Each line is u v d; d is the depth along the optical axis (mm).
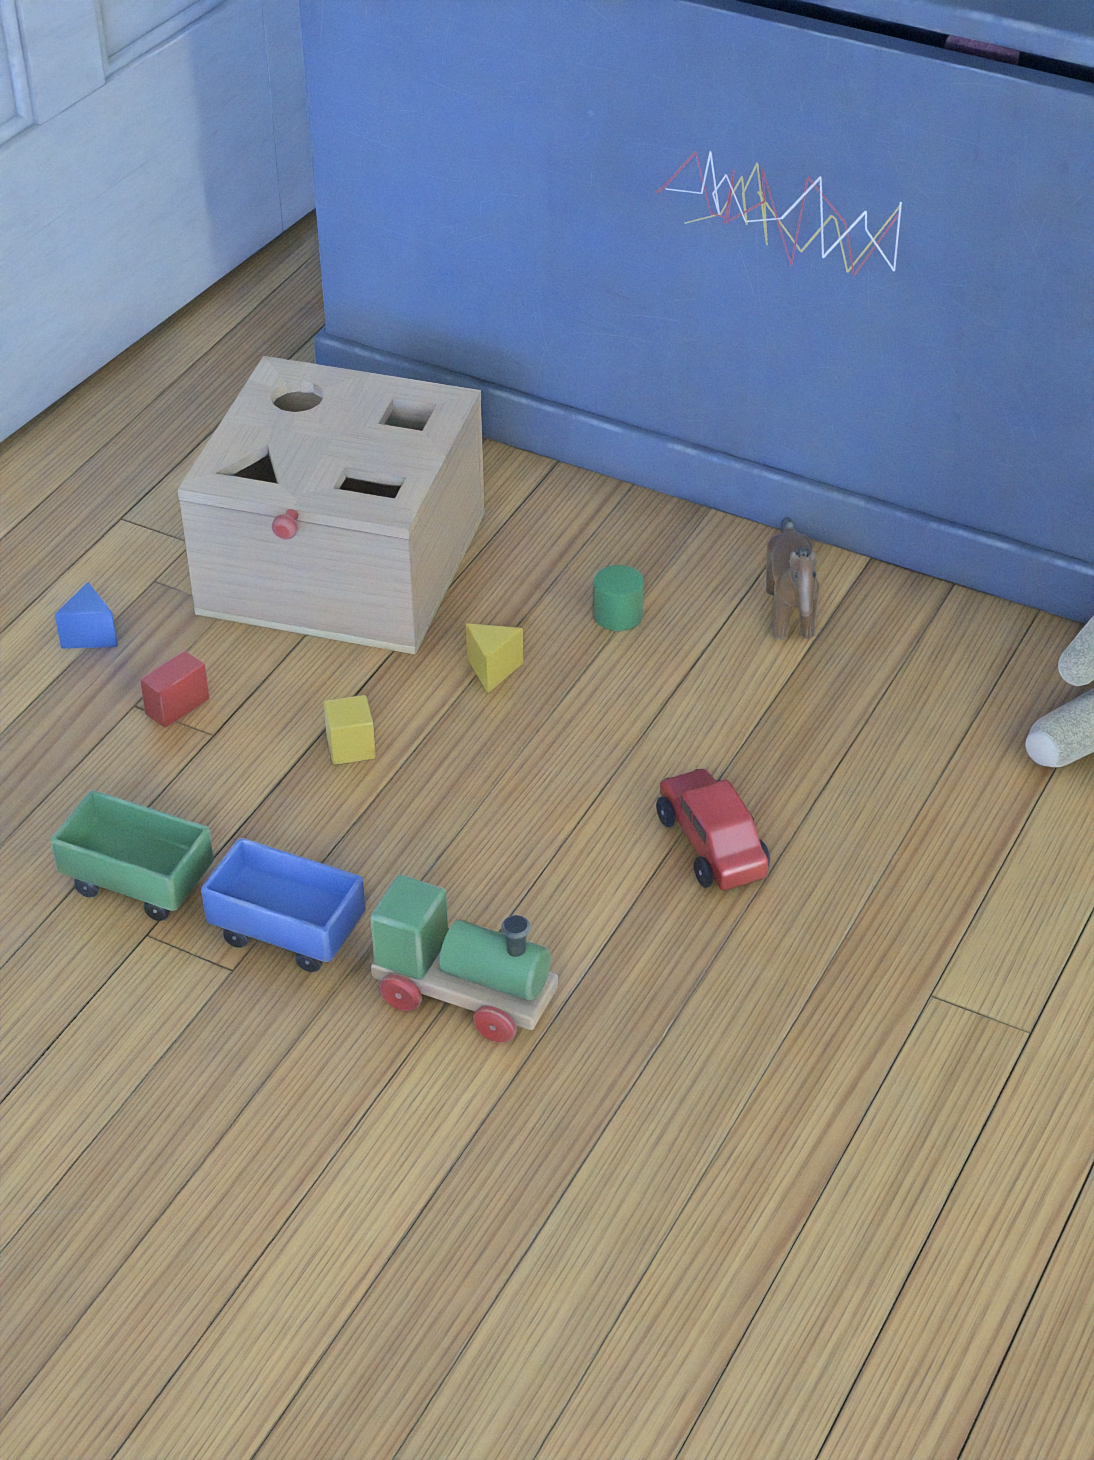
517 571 1872
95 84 1923
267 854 1595
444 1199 1452
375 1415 1348
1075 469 1749
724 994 1565
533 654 1803
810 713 1754
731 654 1801
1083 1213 1440
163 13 1979
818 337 1785
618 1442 1335
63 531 1913
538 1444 1334
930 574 1859
